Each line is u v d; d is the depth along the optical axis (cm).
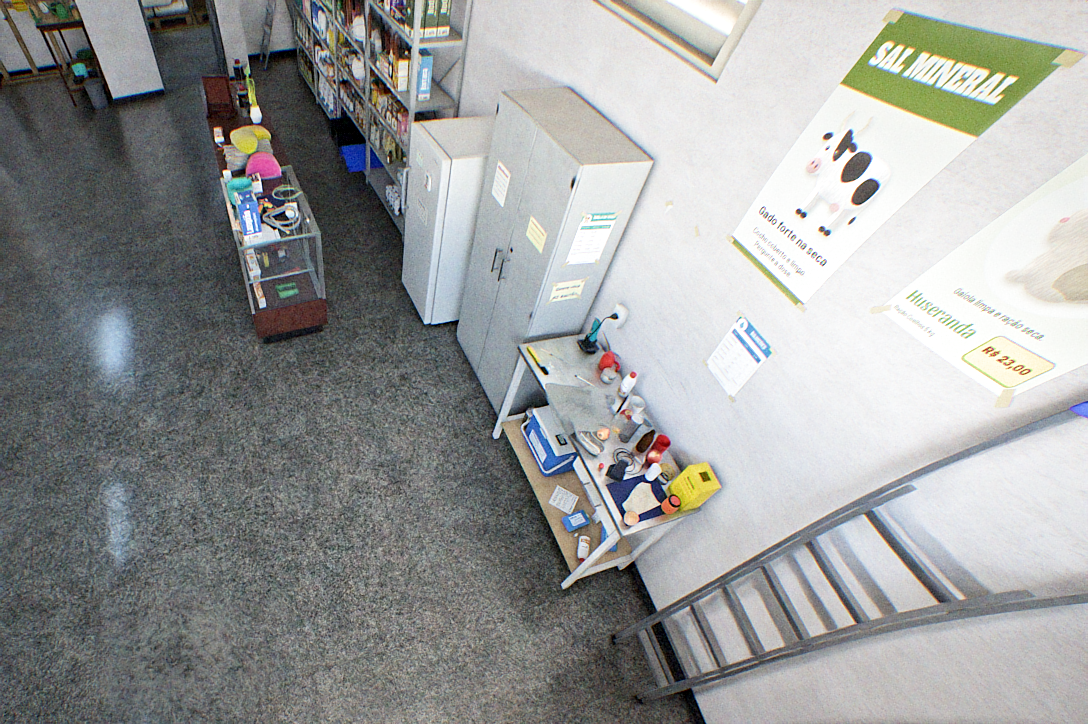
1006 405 114.6
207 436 351.5
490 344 329.3
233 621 295.1
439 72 346.0
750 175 156.4
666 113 180.0
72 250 457.5
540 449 305.0
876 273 130.6
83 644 289.1
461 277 353.0
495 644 287.0
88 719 270.1
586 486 246.8
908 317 126.4
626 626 289.0
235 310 406.5
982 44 108.9
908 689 148.6
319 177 499.3
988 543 123.2
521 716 269.1
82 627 293.6
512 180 239.9
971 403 119.6
